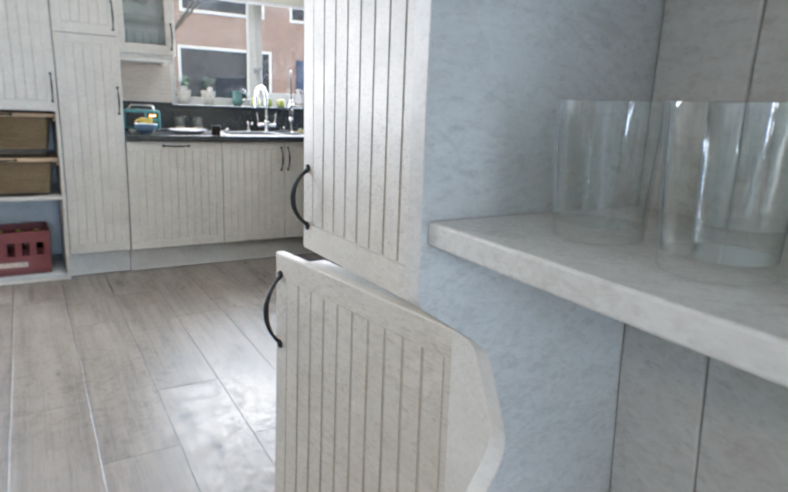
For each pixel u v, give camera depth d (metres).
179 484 2.034
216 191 4.448
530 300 0.569
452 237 0.470
